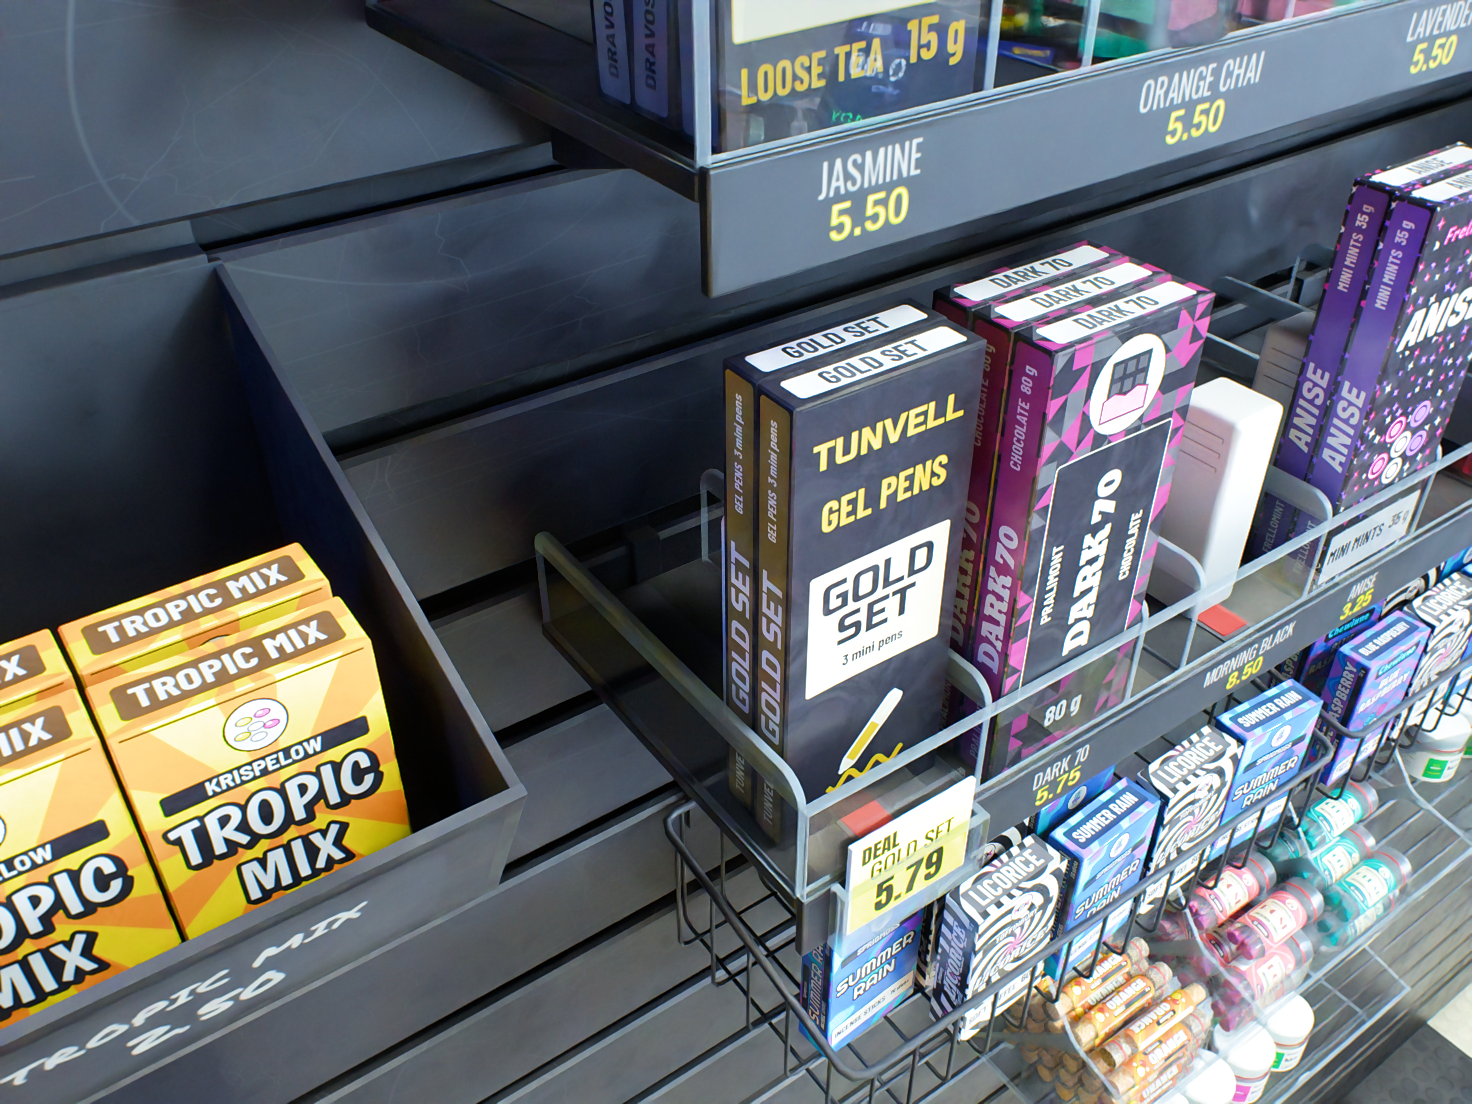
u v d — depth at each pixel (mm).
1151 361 358
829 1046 526
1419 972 1819
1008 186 283
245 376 371
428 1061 590
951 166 270
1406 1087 1937
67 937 278
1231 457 447
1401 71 353
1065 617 400
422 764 354
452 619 472
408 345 406
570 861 580
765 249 251
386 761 305
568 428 460
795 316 501
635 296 449
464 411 450
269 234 380
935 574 375
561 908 593
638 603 502
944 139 265
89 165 328
